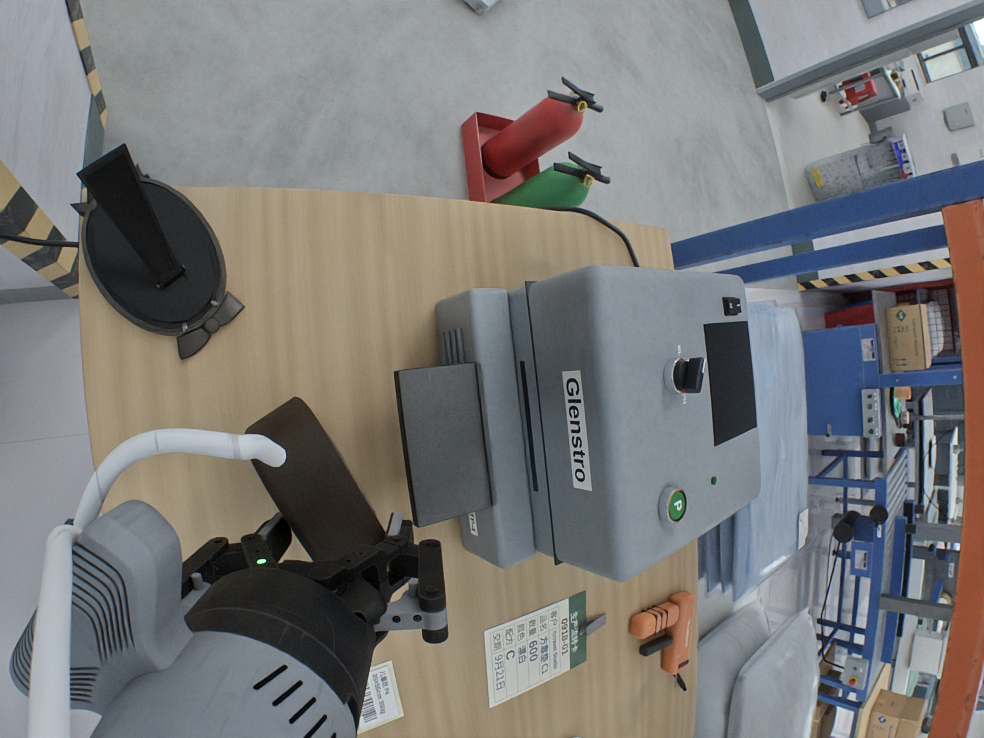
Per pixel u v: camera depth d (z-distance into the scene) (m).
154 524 0.106
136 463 0.287
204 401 0.320
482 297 0.386
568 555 0.366
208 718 0.083
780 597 2.507
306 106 1.125
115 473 0.109
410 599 0.194
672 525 0.353
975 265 0.358
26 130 0.421
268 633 0.121
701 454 0.381
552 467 0.375
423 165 1.319
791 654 0.737
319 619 0.141
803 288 2.813
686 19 2.394
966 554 0.369
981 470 0.361
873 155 2.945
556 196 1.171
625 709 0.553
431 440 0.351
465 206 0.466
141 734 0.073
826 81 2.953
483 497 0.373
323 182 1.147
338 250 0.390
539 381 0.380
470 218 0.469
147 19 0.876
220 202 0.334
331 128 1.164
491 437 0.382
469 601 0.434
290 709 0.100
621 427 0.325
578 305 0.336
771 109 2.996
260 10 1.049
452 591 0.425
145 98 0.887
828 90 4.331
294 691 0.106
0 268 0.536
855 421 2.164
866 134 5.421
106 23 0.816
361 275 0.401
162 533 0.106
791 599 2.615
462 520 0.428
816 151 3.562
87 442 0.798
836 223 0.484
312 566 0.208
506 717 0.446
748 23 2.792
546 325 0.367
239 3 1.014
